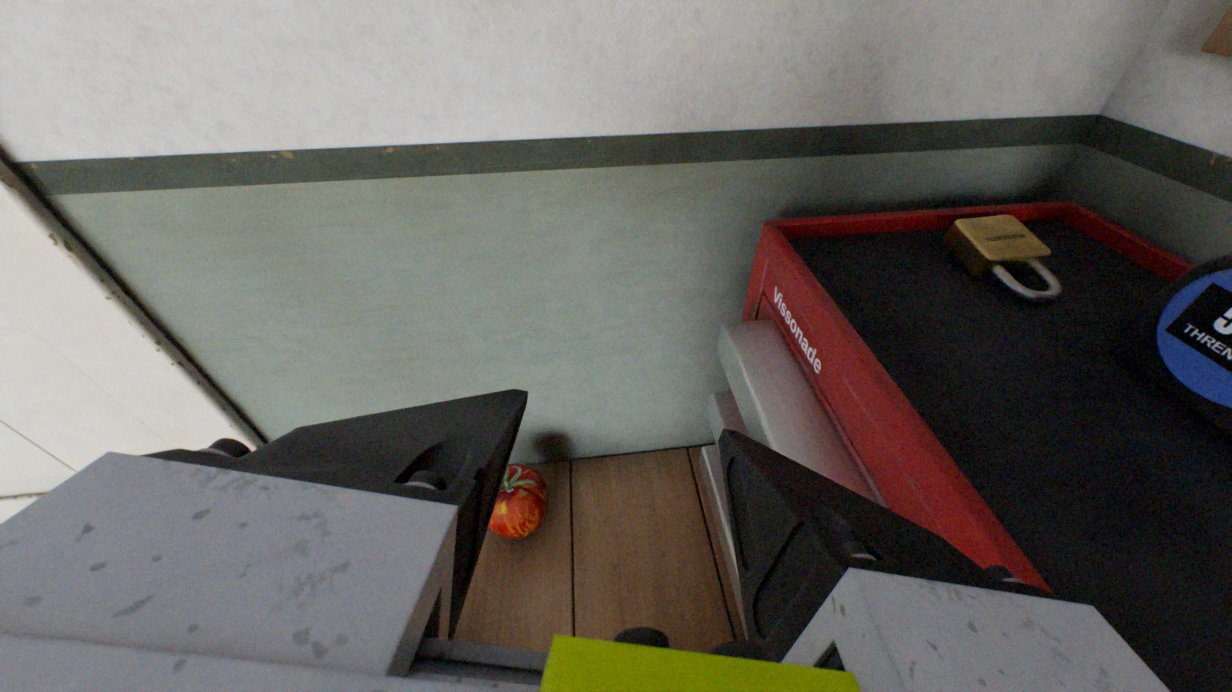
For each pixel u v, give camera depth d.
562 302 0.337
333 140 0.247
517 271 0.315
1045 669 0.060
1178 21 0.251
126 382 0.322
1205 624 0.127
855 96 0.267
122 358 0.308
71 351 0.299
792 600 0.079
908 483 0.169
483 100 0.244
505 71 0.236
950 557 0.081
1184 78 0.251
